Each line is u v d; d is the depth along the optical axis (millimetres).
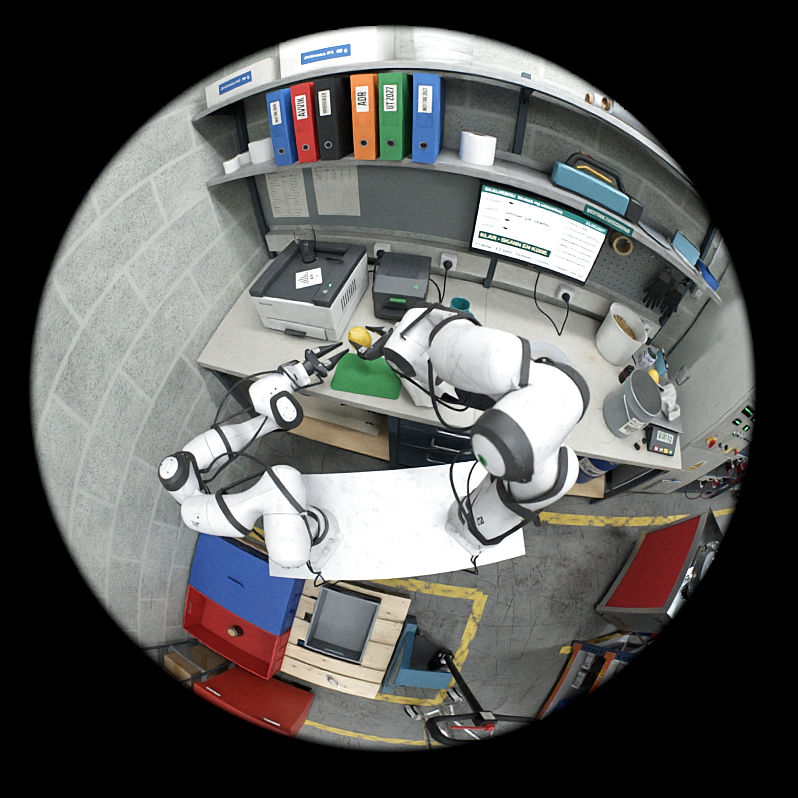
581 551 1433
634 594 863
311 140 609
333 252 1129
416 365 700
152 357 853
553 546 1482
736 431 558
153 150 413
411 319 689
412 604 1356
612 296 1084
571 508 1601
